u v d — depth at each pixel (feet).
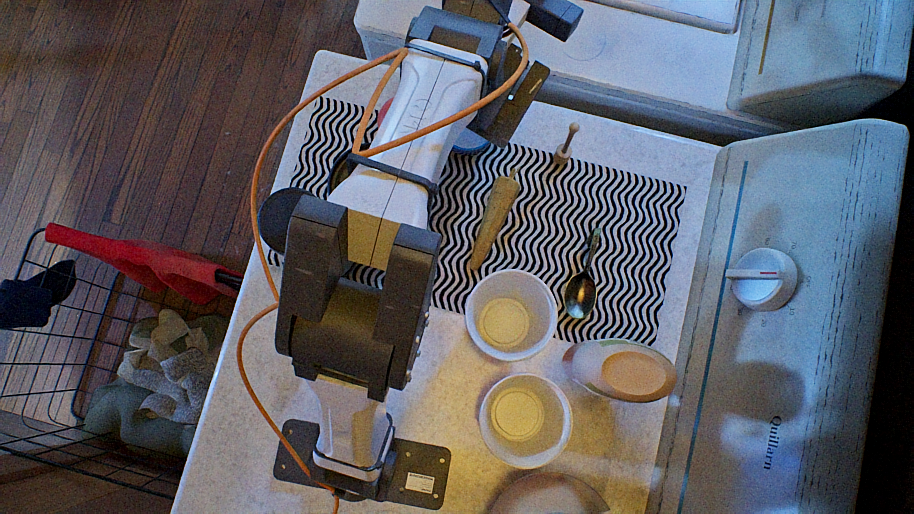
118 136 5.962
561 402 2.278
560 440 2.261
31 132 5.971
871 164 2.192
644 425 2.597
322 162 2.782
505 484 2.559
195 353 5.224
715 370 2.428
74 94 6.034
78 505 3.977
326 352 1.442
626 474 2.565
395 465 2.334
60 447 4.721
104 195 5.865
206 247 5.780
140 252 4.583
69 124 5.983
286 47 6.109
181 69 6.073
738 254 2.500
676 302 2.682
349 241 1.450
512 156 2.787
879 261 2.128
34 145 5.949
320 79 2.853
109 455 5.208
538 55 2.871
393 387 1.475
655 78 2.851
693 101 2.835
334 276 1.419
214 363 5.376
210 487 2.559
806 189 2.342
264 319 2.673
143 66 6.079
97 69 6.076
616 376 2.062
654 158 2.788
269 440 2.590
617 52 2.872
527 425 2.586
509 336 2.644
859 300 2.107
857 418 2.042
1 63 6.089
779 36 2.662
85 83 6.052
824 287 2.177
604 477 2.563
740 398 2.309
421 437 2.591
